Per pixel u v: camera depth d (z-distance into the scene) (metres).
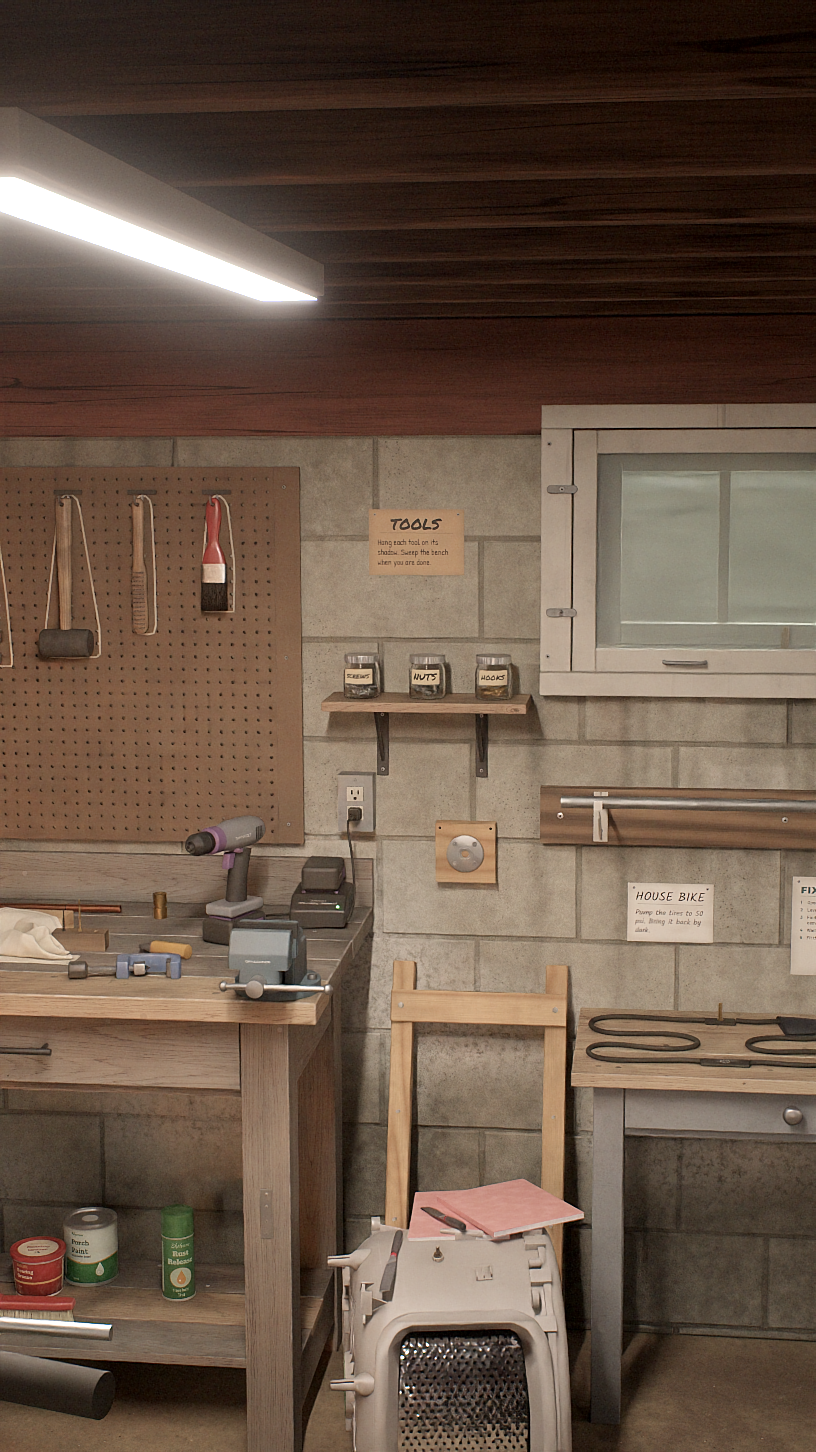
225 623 3.943
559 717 3.915
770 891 3.912
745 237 2.481
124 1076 3.451
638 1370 3.922
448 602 3.908
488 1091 4.044
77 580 3.968
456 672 3.927
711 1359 3.968
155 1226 4.179
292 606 3.921
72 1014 3.381
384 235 2.536
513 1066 4.030
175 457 3.940
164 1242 3.825
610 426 3.786
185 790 4.004
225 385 3.899
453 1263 3.204
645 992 3.973
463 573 3.892
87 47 1.347
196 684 3.969
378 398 3.865
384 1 1.318
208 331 3.887
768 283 3.266
